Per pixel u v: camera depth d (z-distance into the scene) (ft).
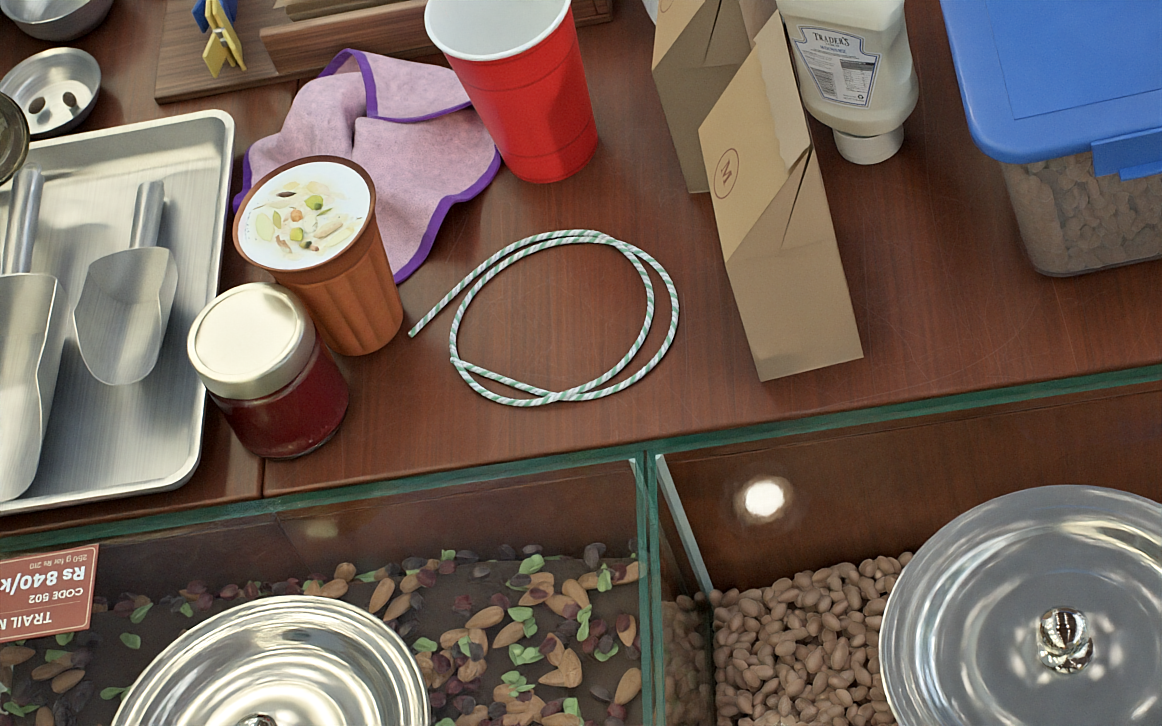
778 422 4.193
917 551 3.952
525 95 4.439
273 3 5.174
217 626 4.217
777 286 4.053
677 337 4.365
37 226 4.961
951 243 4.341
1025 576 3.912
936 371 4.175
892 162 4.495
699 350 4.334
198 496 4.416
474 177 4.726
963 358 4.178
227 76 5.067
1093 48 3.931
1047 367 4.122
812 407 4.194
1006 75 3.942
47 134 5.071
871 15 4.139
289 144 4.777
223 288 4.725
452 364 4.459
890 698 3.797
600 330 4.420
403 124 4.725
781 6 4.233
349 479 4.353
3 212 5.013
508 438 4.319
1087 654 3.785
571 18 4.428
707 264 4.454
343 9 5.007
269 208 4.340
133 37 5.261
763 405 4.223
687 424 4.239
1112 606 3.836
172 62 5.138
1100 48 3.927
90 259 4.862
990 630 3.866
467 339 4.487
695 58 4.257
